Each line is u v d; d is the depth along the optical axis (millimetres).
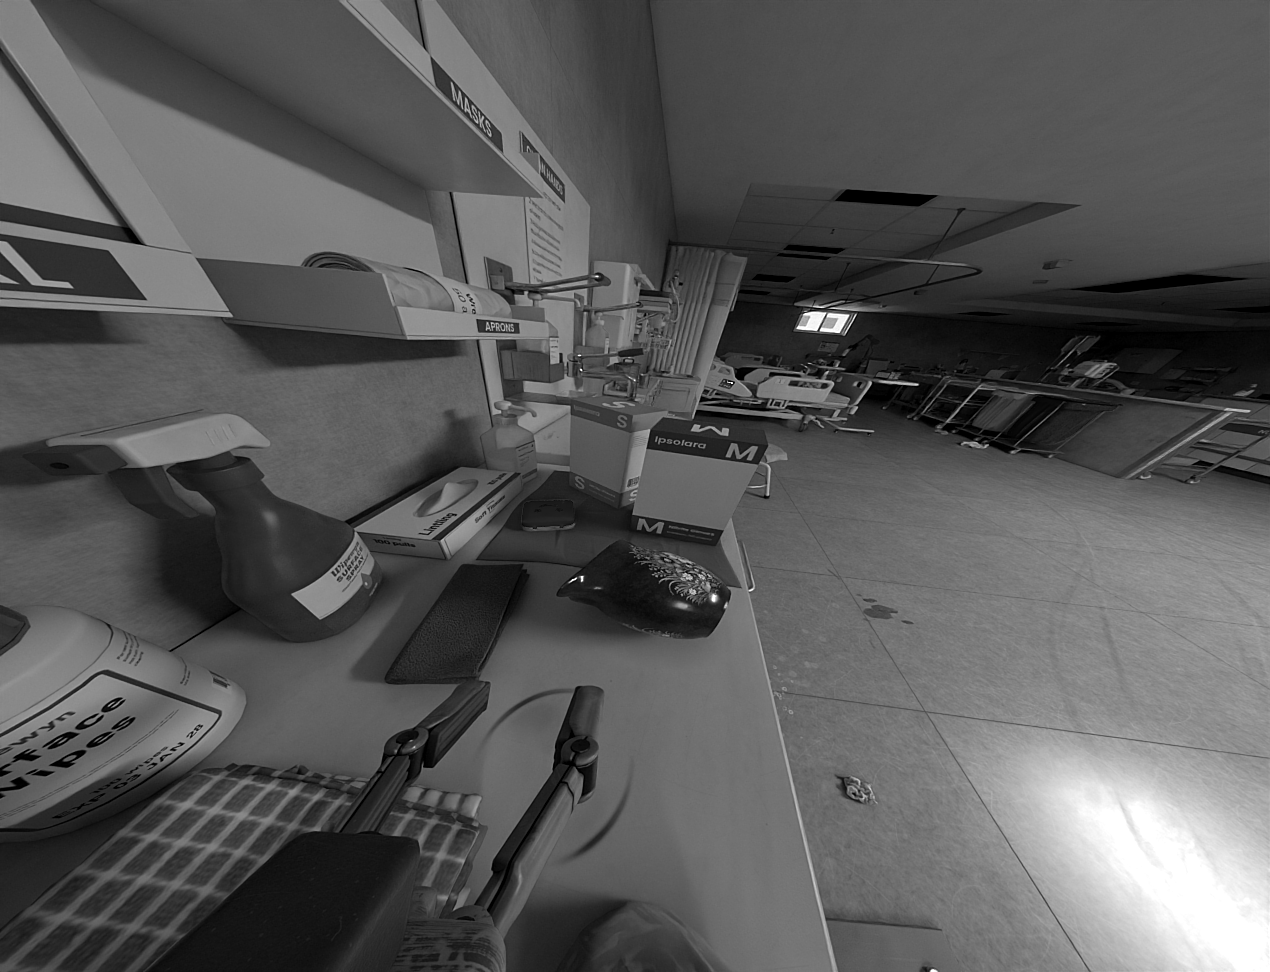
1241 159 1358
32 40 118
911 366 7889
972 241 2555
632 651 291
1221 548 1957
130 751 165
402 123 250
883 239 2999
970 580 1466
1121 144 1333
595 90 738
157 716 172
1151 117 1182
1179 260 2544
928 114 1263
